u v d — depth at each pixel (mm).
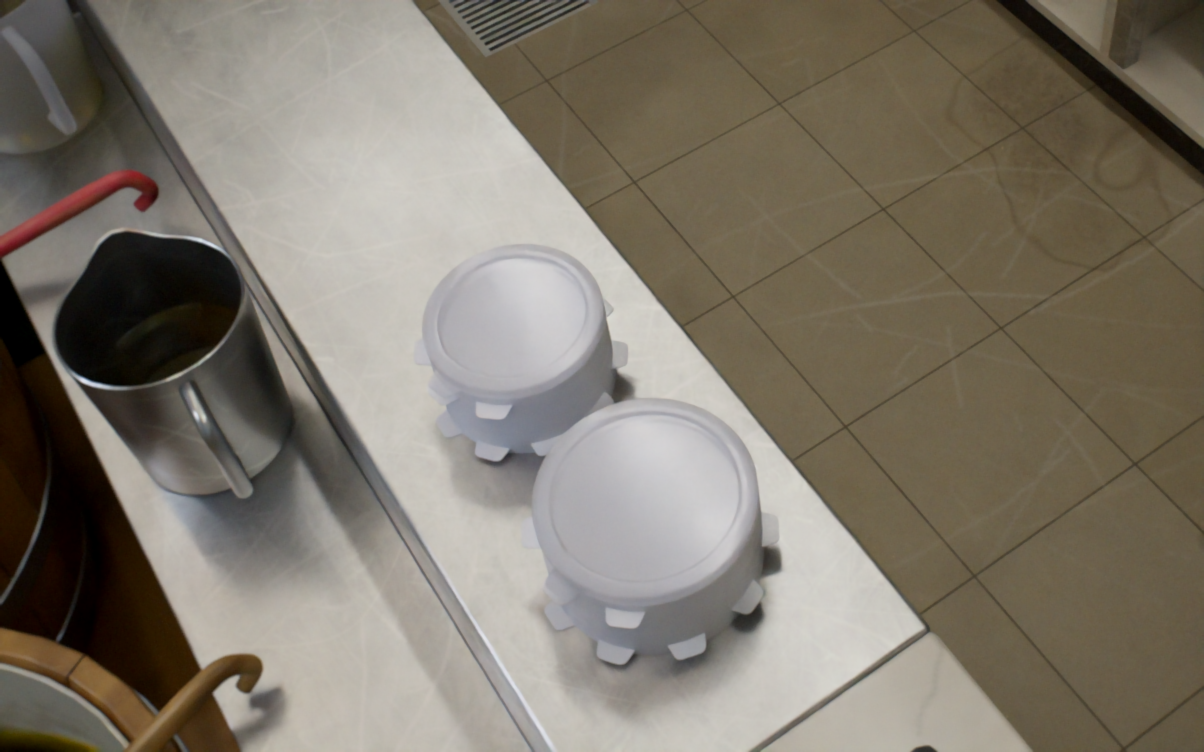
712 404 966
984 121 2325
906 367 2058
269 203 1084
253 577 1017
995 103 2347
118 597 1388
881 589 884
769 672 856
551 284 959
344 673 973
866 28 2459
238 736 950
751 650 865
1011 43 2425
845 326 2103
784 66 2414
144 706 954
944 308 2115
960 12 2473
